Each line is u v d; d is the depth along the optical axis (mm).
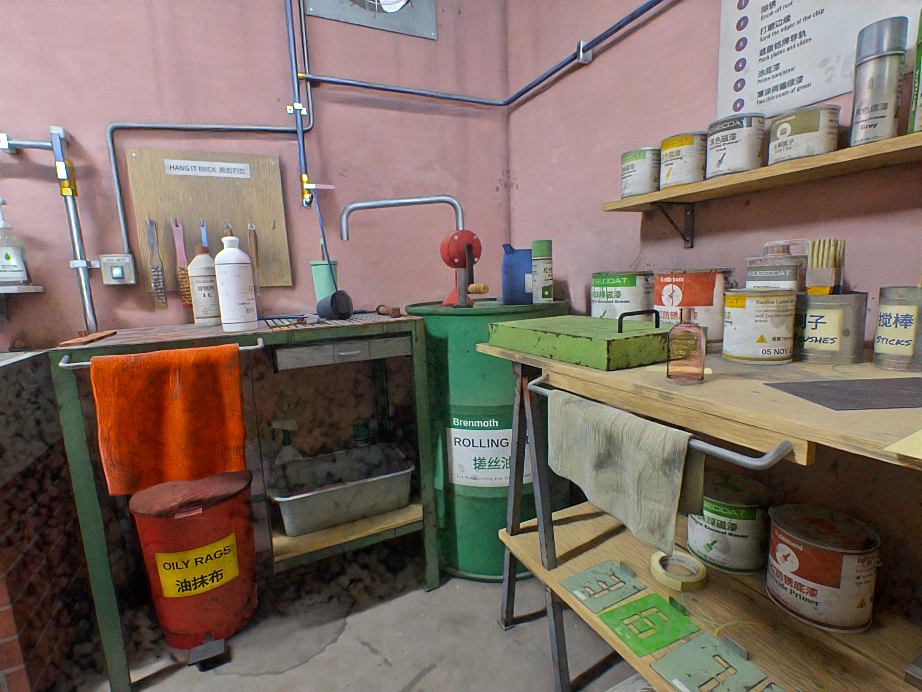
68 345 993
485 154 1874
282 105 1527
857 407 526
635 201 1156
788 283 854
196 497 1202
